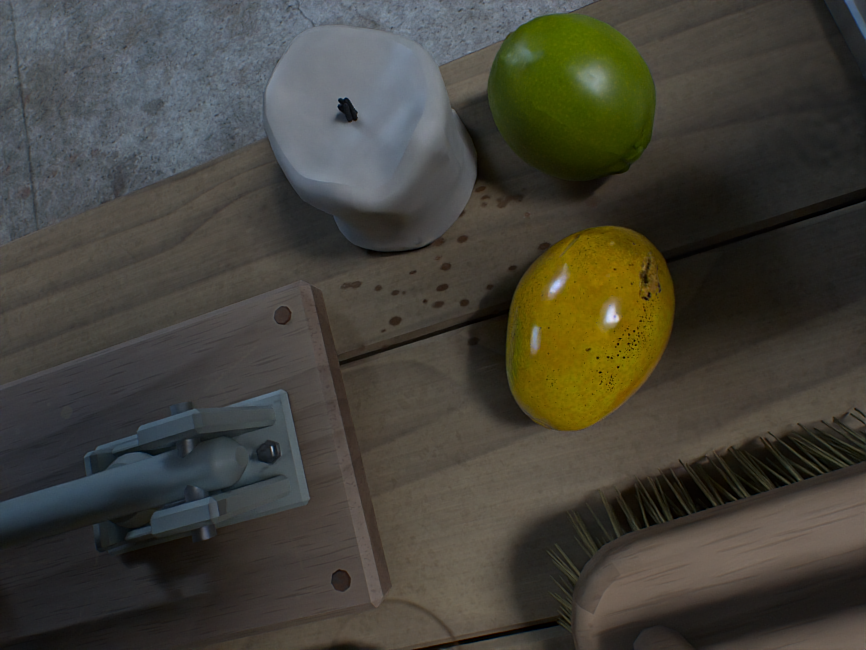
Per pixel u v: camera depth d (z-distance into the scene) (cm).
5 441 26.0
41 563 24.5
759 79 22.1
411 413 23.6
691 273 21.7
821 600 14.6
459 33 114.8
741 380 20.7
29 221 135.4
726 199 21.8
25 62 143.6
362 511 21.8
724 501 19.8
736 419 20.6
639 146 19.4
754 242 21.3
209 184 27.8
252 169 27.3
